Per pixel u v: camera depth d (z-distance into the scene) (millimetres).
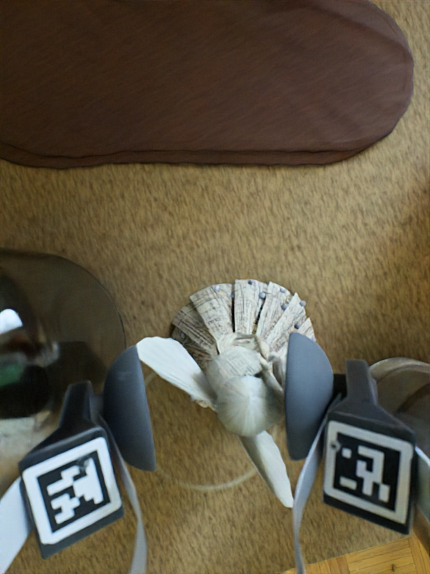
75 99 213
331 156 211
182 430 224
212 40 208
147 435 100
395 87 206
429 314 215
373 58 205
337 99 207
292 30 206
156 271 220
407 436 75
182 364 154
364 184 213
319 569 996
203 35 208
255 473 223
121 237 220
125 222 219
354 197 214
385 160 212
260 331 171
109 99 212
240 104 209
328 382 106
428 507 72
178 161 215
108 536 228
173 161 215
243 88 209
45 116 214
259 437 156
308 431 100
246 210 216
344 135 208
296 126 209
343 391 107
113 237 220
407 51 207
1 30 212
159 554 228
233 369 129
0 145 217
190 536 226
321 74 207
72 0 210
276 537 224
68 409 97
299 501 72
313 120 208
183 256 219
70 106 213
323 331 218
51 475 79
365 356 218
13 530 73
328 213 215
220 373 130
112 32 210
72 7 210
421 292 215
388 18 206
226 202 216
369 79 206
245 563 226
